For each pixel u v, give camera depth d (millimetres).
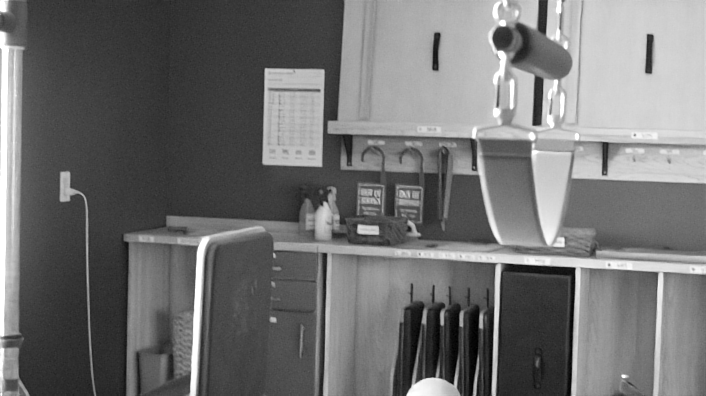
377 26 5341
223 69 5646
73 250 4925
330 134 5520
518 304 4868
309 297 5116
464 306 5362
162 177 5696
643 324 5156
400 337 5036
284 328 5153
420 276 5410
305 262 5114
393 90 5304
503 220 1458
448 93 5238
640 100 5020
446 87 5242
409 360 5065
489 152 1364
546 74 1598
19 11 2128
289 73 5557
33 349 4663
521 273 4861
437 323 5092
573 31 5098
